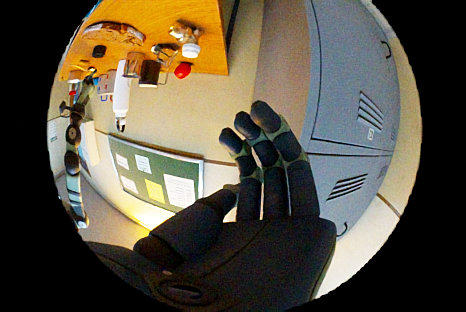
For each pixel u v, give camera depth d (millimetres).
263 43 426
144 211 772
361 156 159
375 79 116
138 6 52
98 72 257
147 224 840
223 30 174
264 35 412
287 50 191
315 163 152
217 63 367
